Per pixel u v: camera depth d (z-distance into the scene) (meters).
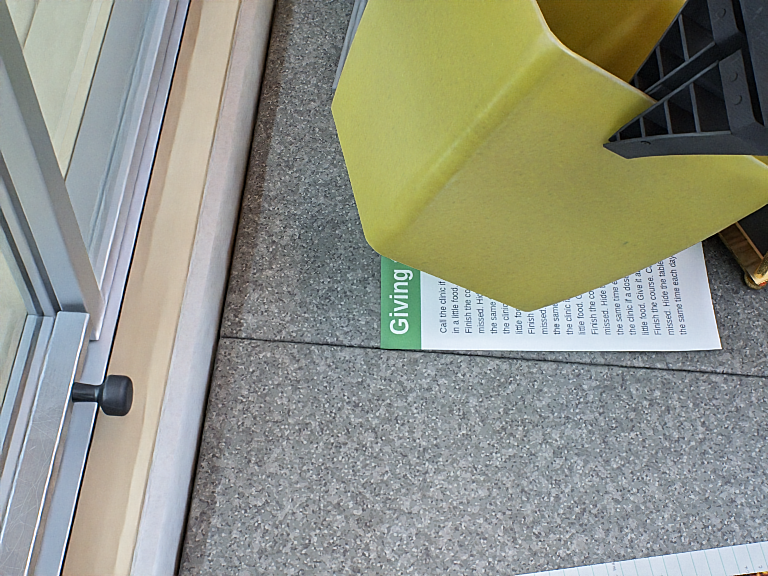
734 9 0.535
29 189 0.588
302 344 0.755
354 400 0.734
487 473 0.710
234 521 0.691
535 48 0.539
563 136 0.578
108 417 0.682
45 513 0.615
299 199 0.815
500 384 0.742
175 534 0.683
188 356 0.720
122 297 0.727
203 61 0.830
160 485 0.675
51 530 0.646
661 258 0.672
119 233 0.737
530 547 0.686
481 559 0.681
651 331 0.763
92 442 0.674
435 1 0.623
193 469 0.720
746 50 0.527
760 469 0.715
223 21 0.850
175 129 0.797
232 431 0.721
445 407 0.733
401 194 0.620
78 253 0.651
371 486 0.704
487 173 0.595
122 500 0.656
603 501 0.702
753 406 0.737
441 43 0.609
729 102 0.521
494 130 0.569
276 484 0.703
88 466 0.666
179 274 0.735
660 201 0.628
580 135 0.578
